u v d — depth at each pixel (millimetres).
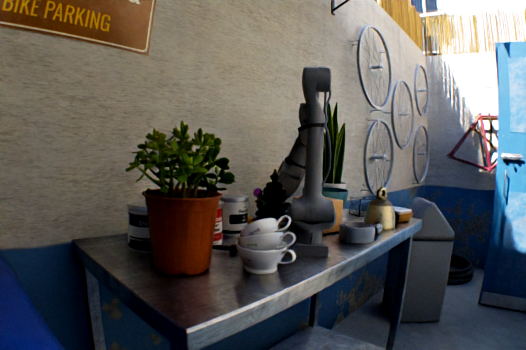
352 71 1940
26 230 703
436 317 1936
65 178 784
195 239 626
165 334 464
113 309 892
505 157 2017
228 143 1222
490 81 2875
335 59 1780
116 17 850
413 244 1956
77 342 796
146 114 962
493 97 2866
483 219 2942
